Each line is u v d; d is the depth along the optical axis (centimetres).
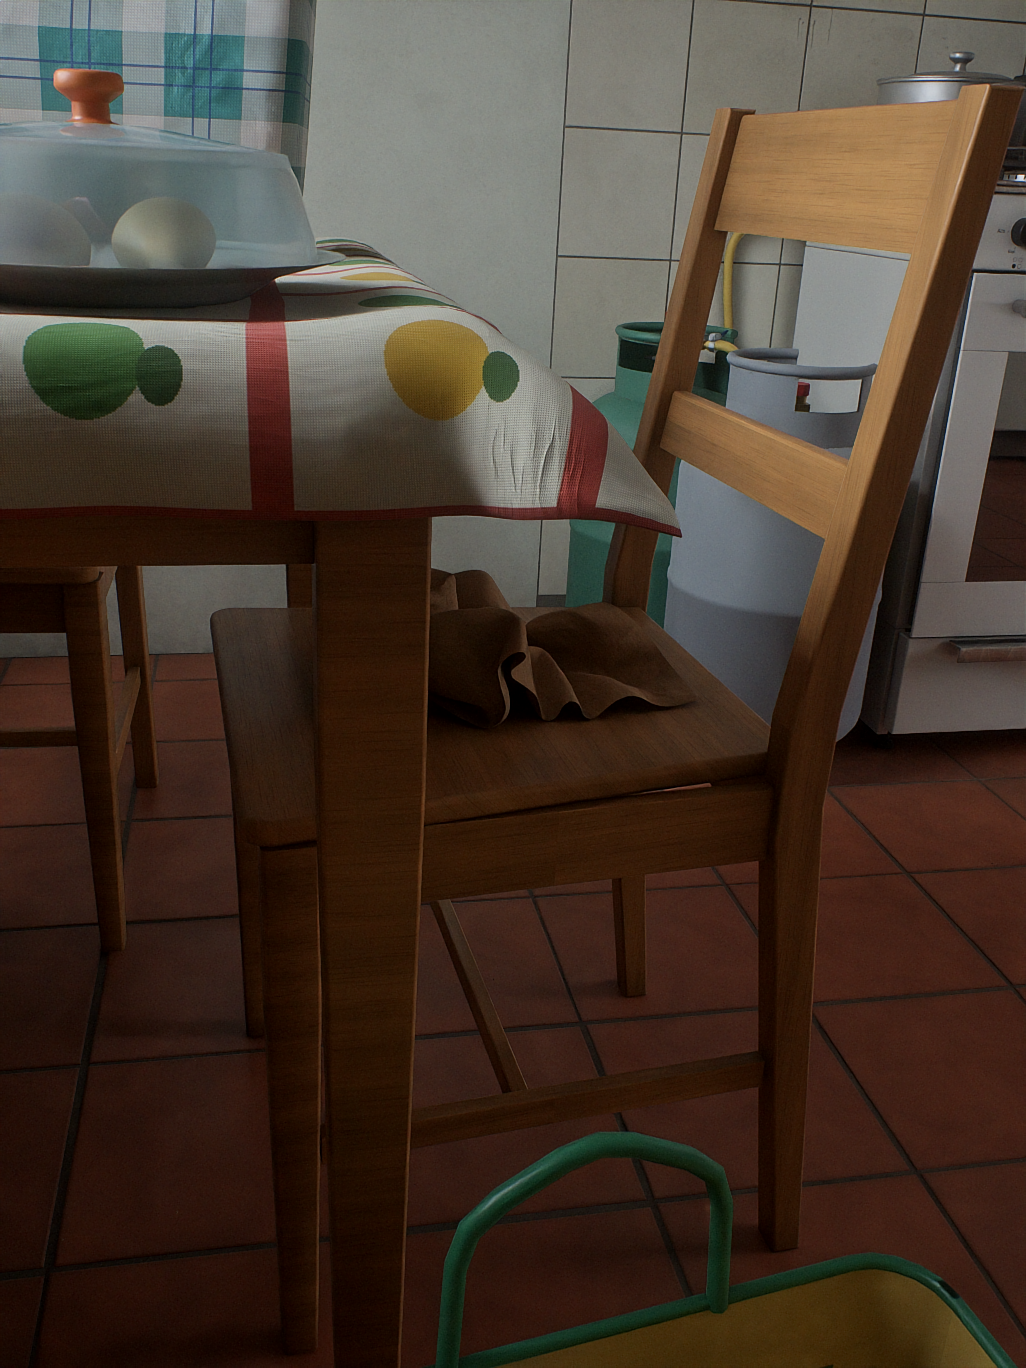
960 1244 105.6
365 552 59.2
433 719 91.0
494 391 52.6
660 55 201.3
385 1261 77.0
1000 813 180.5
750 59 204.1
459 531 226.1
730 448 99.3
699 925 149.5
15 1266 99.2
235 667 98.7
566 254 210.4
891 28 206.4
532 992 135.7
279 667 99.1
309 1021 81.4
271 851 76.0
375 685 61.8
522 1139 114.9
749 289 218.4
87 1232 102.6
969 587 182.8
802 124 93.5
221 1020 128.9
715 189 105.1
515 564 230.5
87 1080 119.6
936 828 175.3
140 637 164.3
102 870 135.1
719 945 145.8
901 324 76.9
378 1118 72.5
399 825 65.1
